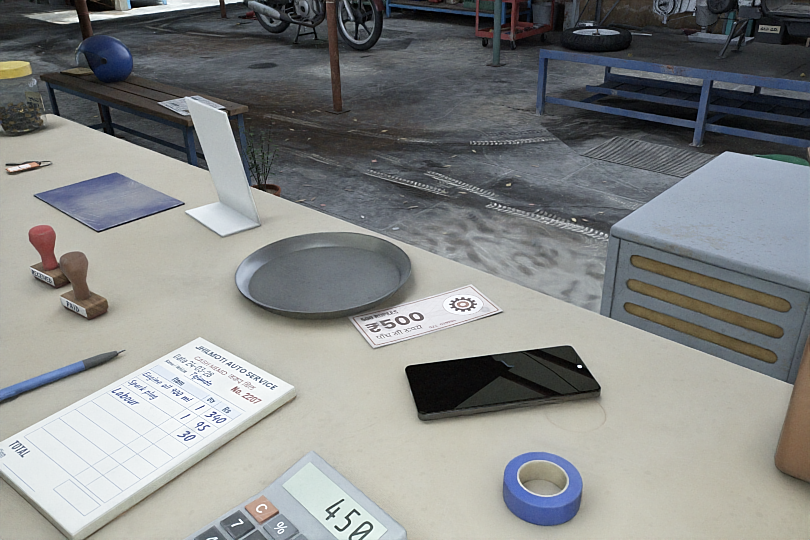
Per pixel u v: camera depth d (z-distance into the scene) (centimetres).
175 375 65.4
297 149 415.7
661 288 123.0
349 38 676.6
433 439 58.7
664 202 133.1
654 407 61.8
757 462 55.8
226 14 892.8
